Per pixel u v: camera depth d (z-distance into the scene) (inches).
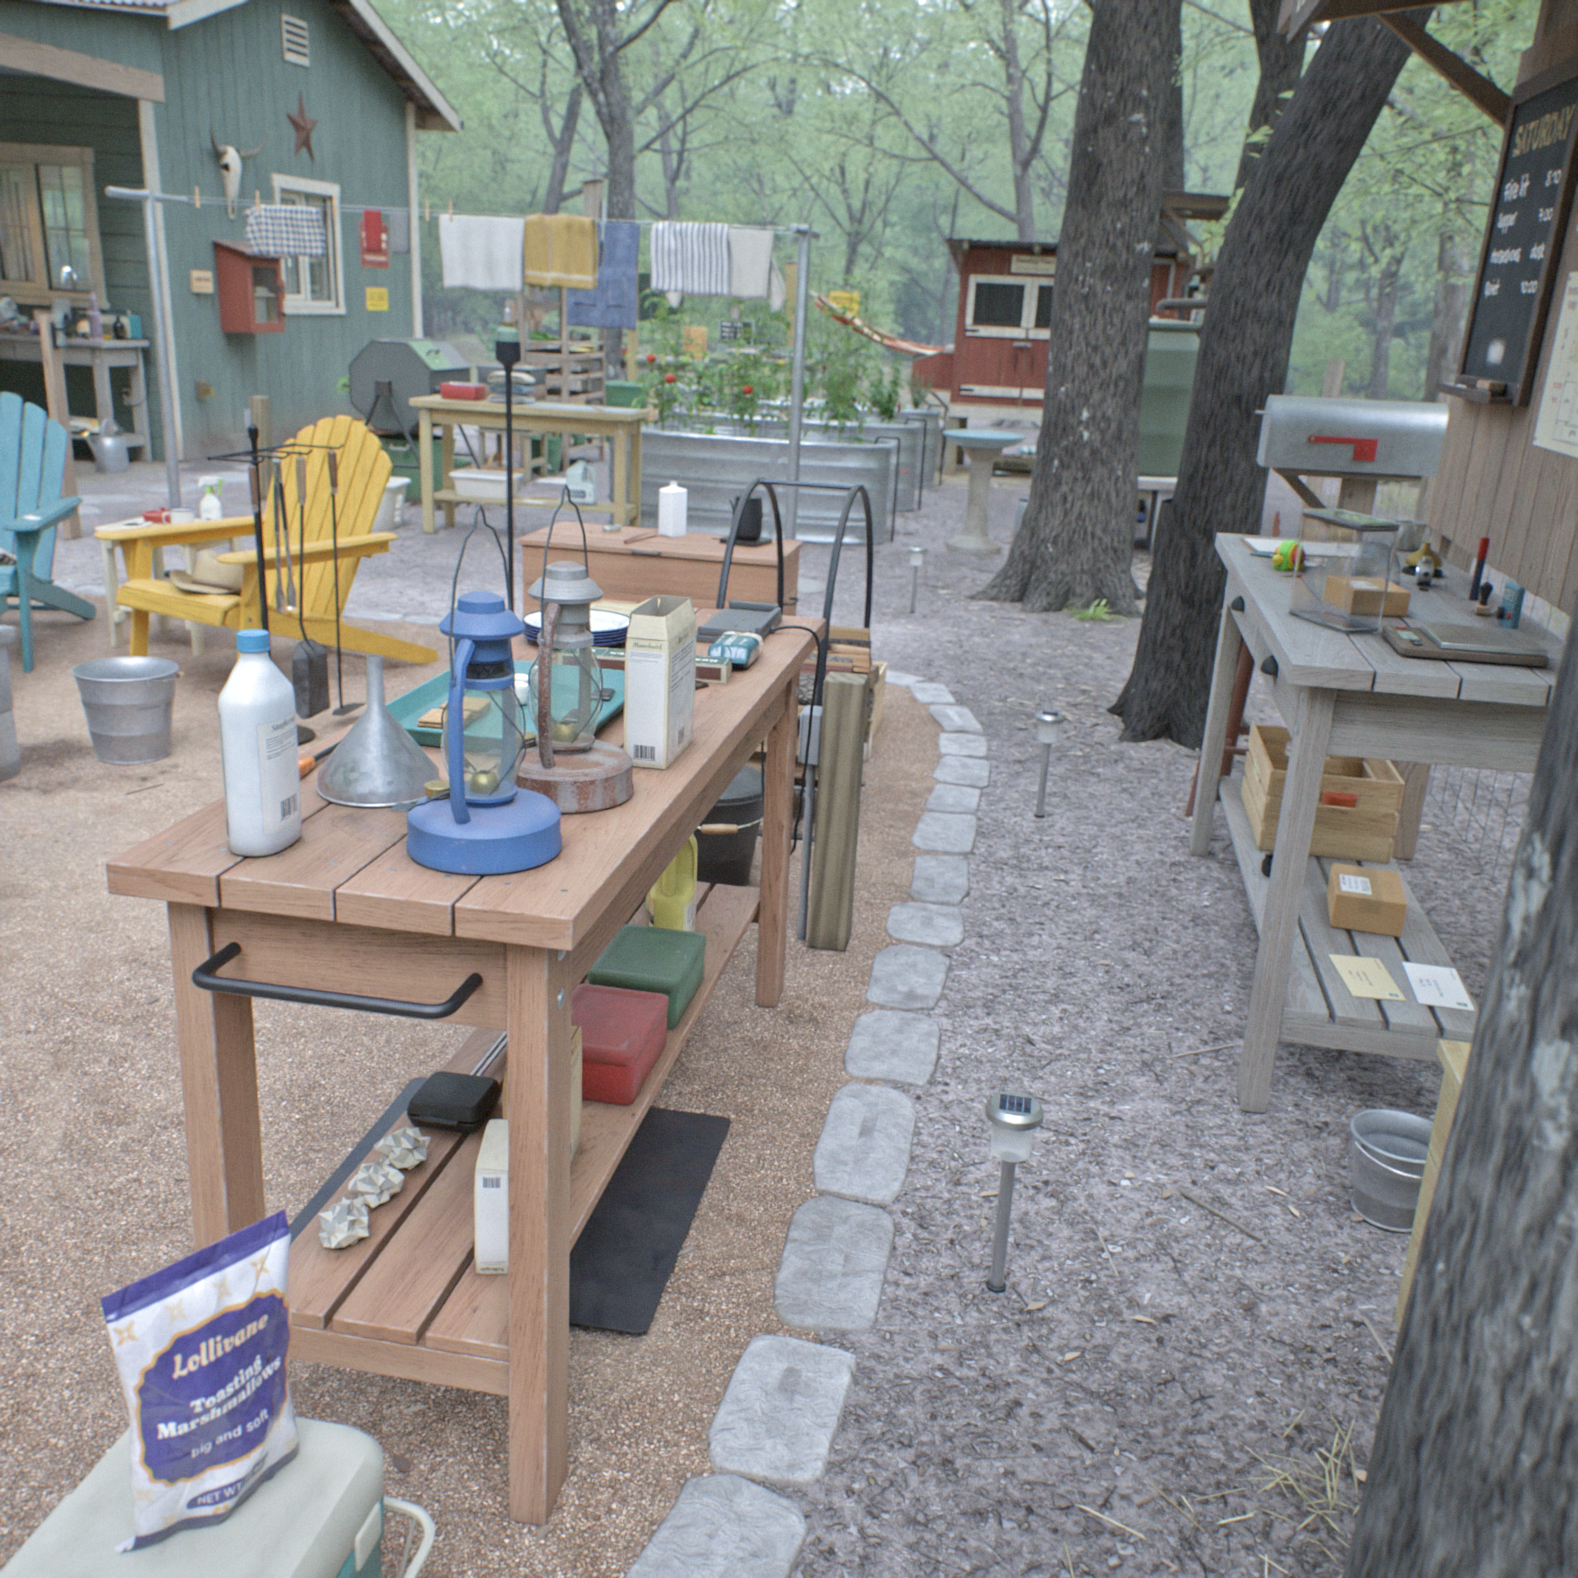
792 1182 100.75
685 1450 77.28
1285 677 113.13
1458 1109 41.62
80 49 376.71
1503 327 138.20
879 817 172.62
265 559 195.77
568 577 70.73
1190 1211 100.05
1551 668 102.96
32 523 208.52
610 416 329.41
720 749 84.90
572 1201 81.14
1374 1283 93.78
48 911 136.78
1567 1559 38.53
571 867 65.56
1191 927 146.28
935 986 129.82
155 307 314.38
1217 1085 116.54
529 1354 69.22
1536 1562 39.30
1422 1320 42.94
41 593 221.89
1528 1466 39.13
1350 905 124.36
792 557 227.41
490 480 342.82
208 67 442.85
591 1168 84.23
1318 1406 83.00
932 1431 79.49
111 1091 107.85
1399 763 164.68
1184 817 178.20
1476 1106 40.79
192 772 175.83
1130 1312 89.70
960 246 496.31
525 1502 71.89
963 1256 94.01
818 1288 89.68
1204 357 198.54
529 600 224.25
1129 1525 74.22
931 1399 81.76
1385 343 768.18
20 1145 100.92
